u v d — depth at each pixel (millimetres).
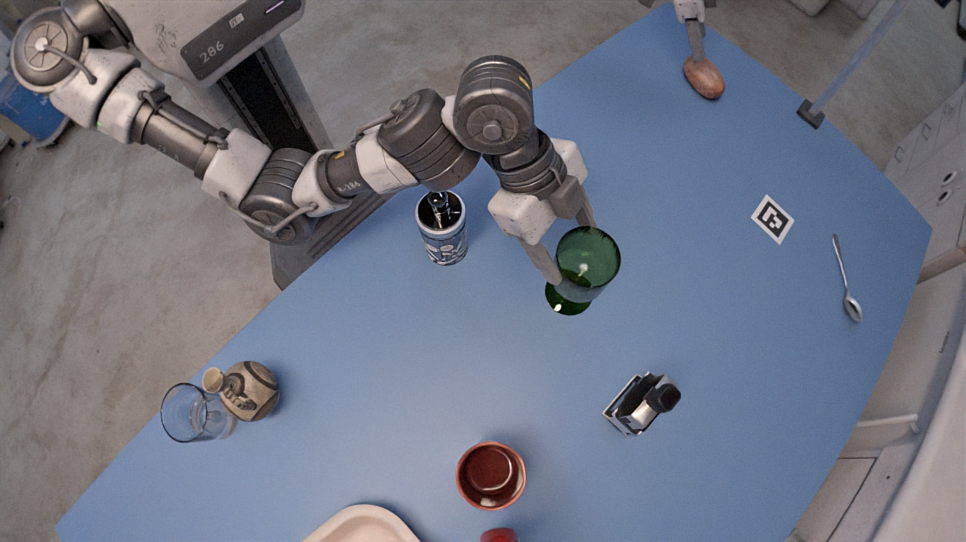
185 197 1570
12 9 2203
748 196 707
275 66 750
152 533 519
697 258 667
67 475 1180
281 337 630
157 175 1615
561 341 626
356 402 598
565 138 743
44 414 1255
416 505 551
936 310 668
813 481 541
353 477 563
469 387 606
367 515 514
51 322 1389
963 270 640
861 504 490
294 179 483
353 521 519
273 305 647
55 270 1472
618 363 614
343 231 1222
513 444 579
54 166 1678
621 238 679
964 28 2086
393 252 674
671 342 623
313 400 599
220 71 508
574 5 1913
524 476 471
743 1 1996
